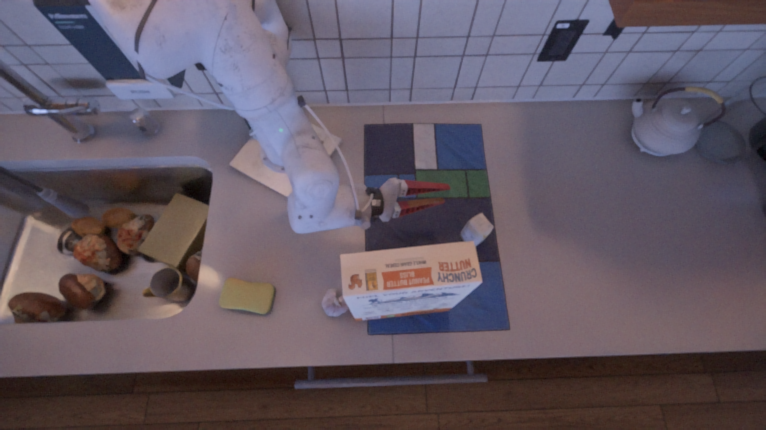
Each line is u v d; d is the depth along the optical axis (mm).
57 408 1539
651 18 447
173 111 1035
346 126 1020
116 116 1028
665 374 1599
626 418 1538
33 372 793
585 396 1567
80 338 818
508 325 832
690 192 954
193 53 432
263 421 1526
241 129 1015
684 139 914
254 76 464
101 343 815
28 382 1574
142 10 394
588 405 1554
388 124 1023
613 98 1058
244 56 447
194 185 1117
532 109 1044
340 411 1541
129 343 815
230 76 457
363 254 575
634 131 980
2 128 1012
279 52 721
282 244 898
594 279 872
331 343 817
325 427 1520
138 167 1018
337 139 989
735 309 848
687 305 851
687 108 893
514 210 933
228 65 448
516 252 894
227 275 870
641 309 847
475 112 1039
